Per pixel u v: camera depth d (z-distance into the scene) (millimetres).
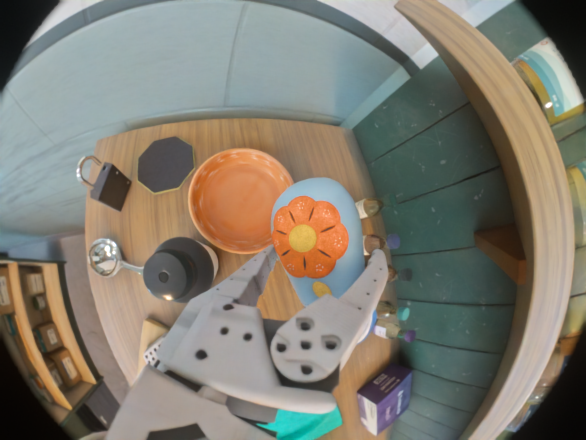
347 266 90
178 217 220
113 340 128
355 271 91
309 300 94
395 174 319
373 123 339
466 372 132
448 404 126
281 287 254
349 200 104
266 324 54
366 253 270
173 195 223
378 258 90
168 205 217
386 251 356
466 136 166
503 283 121
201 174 224
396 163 311
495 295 131
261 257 104
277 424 173
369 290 69
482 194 161
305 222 95
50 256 439
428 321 255
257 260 101
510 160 51
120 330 140
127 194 192
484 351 117
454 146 192
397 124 285
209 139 262
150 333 153
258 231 253
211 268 123
